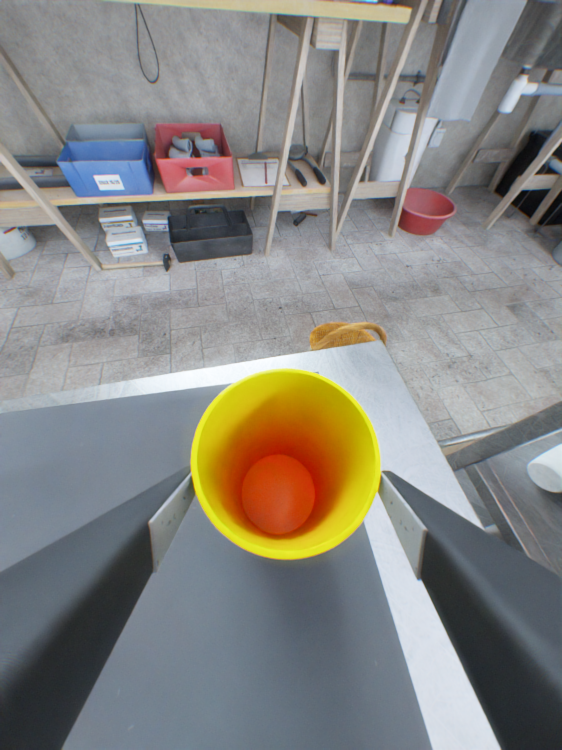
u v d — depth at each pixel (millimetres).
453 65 917
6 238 1210
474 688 56
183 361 1023
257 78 1312
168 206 1619
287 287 1289
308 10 740
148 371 990
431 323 1216
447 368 1083
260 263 1376
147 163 1166
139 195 1103
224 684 160
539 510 443
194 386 271
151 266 1311
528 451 498
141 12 1046
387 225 1656
